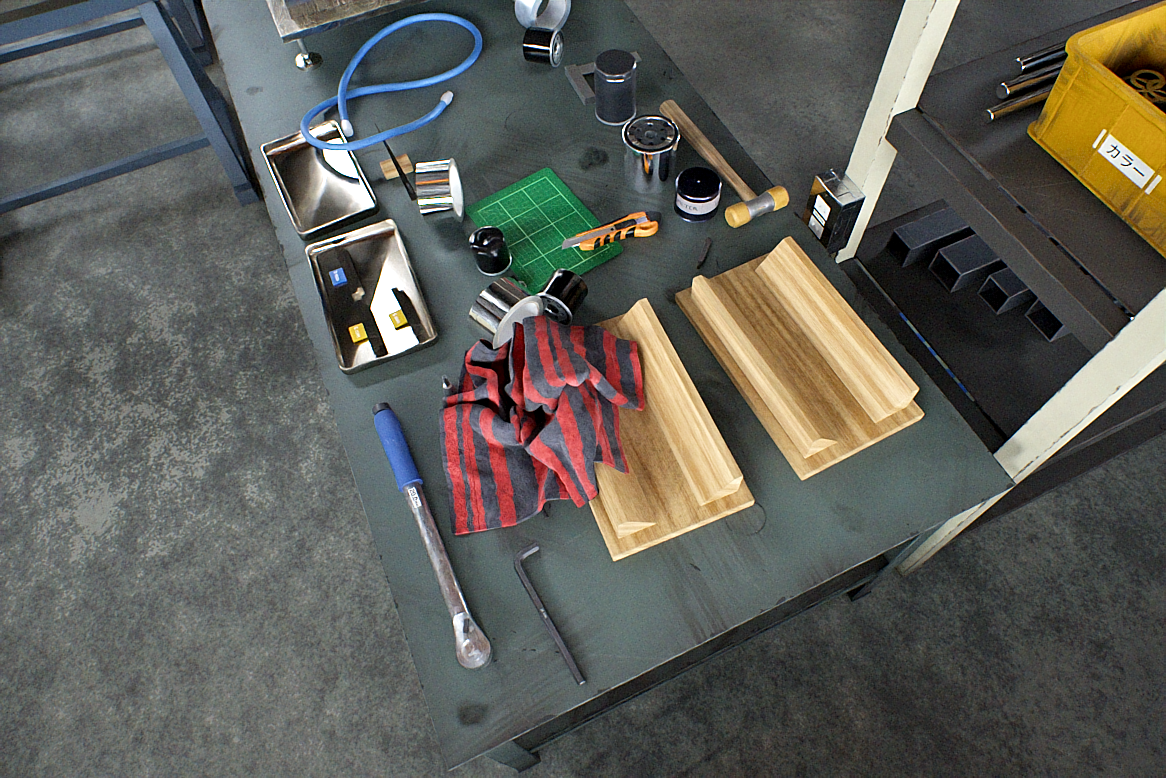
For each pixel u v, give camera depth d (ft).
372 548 5.450
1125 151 3.030
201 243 6.984
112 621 5.239
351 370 3.775
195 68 7.209
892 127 3.599
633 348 3.629
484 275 4.120
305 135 4.524
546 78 4.937
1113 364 2.934
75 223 7.160
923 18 3.147
